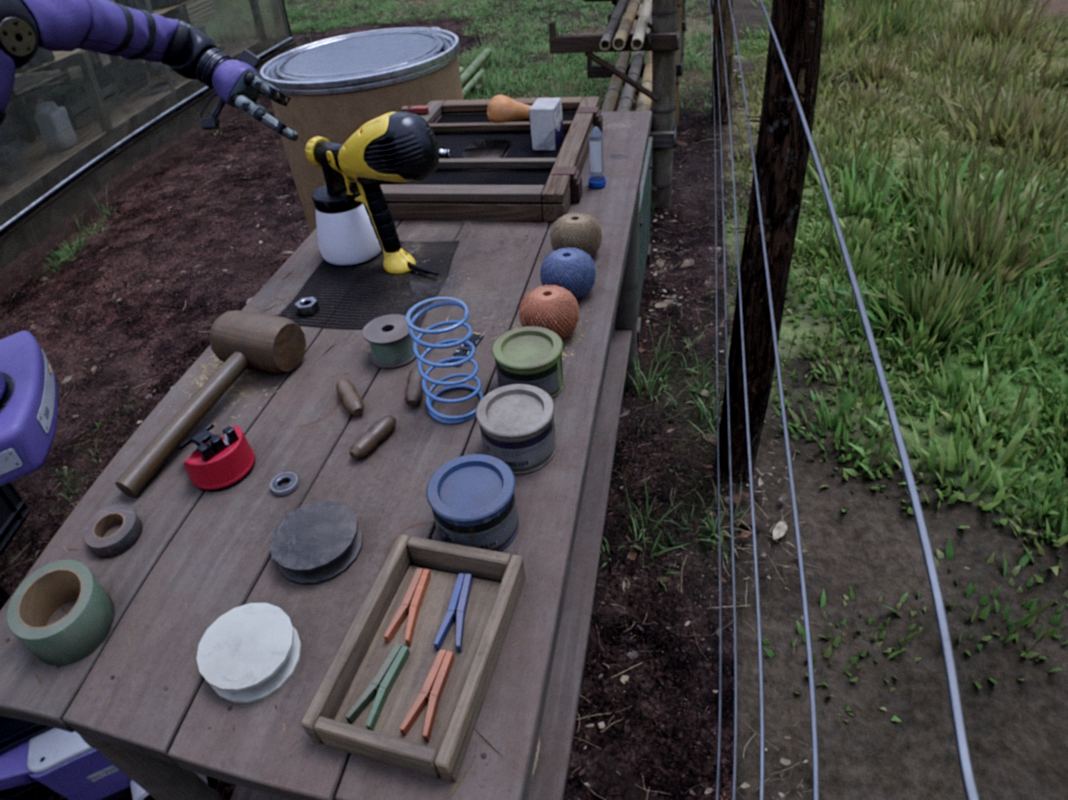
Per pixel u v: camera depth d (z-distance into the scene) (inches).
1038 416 74.49
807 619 19.88
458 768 21.48
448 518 26.41
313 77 72.47
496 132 62.12
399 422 34.73
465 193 50.34
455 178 58.12
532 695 23.38
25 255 126.47
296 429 34.97
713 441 76.04
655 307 97.29
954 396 79.23
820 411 79.28
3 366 37.77
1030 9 245.94
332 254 47.18
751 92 158.04
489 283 44.54
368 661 24.49
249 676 23.55
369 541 29.05
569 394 35.33
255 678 23.48
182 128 171.22
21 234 125.85
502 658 24.51
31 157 146.90
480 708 23.05
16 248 125.00
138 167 155.99
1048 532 62.32
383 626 25.53
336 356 39.61
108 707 23.71
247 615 25.50
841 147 137.67
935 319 85.59
